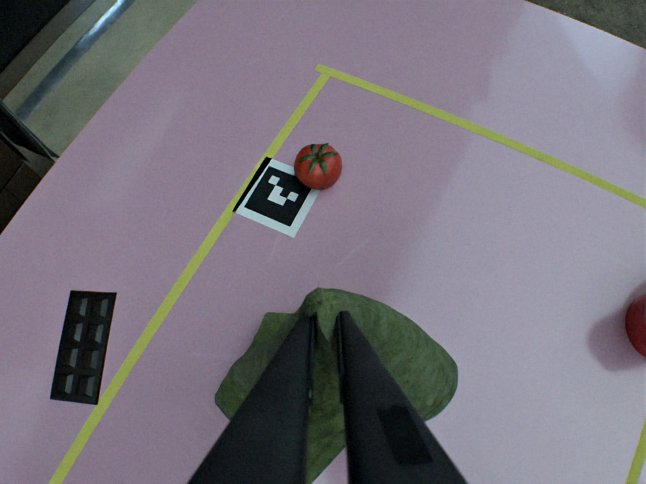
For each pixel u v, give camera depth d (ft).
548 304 1.663
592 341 1.597
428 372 0.933
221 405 1.526
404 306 1.690
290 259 1.785
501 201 1.842
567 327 1.624
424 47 2.194
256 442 0.355
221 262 1.793
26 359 1.665
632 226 1.769
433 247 1.777
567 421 1.492
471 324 1.650
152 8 6.161
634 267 1.699
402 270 1.746
